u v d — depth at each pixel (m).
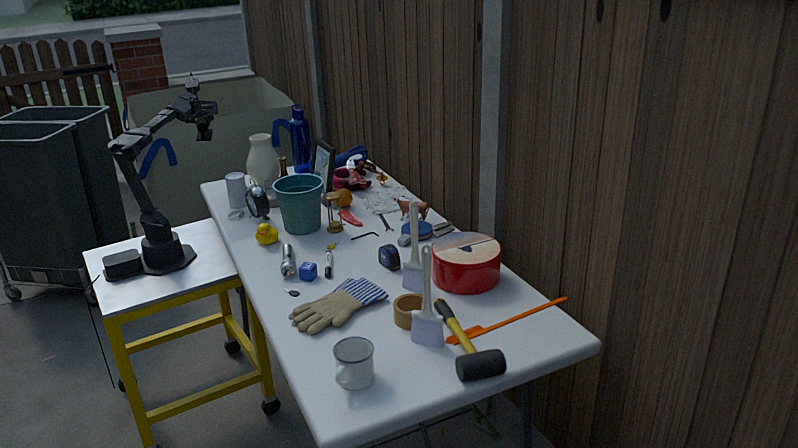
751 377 1.158
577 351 1.390
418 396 1.270
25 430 2.222
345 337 1.464
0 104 4.021
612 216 1.424
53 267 2.904
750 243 1.099
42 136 2.853
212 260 2.050
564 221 1.592
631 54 1.262
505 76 1.676
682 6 1.122
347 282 1.677
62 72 4.084
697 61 1.120
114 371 2.521
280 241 1.929
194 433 2.191
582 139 1.462
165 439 2.167
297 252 1.859
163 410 2.010
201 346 2.659
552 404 1.842
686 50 1.137
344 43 2.806
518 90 1.656
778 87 0.987
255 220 2.076
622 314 1.465
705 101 1.123
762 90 1.012
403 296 1.529
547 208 1.653
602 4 1.304
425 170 2.307
